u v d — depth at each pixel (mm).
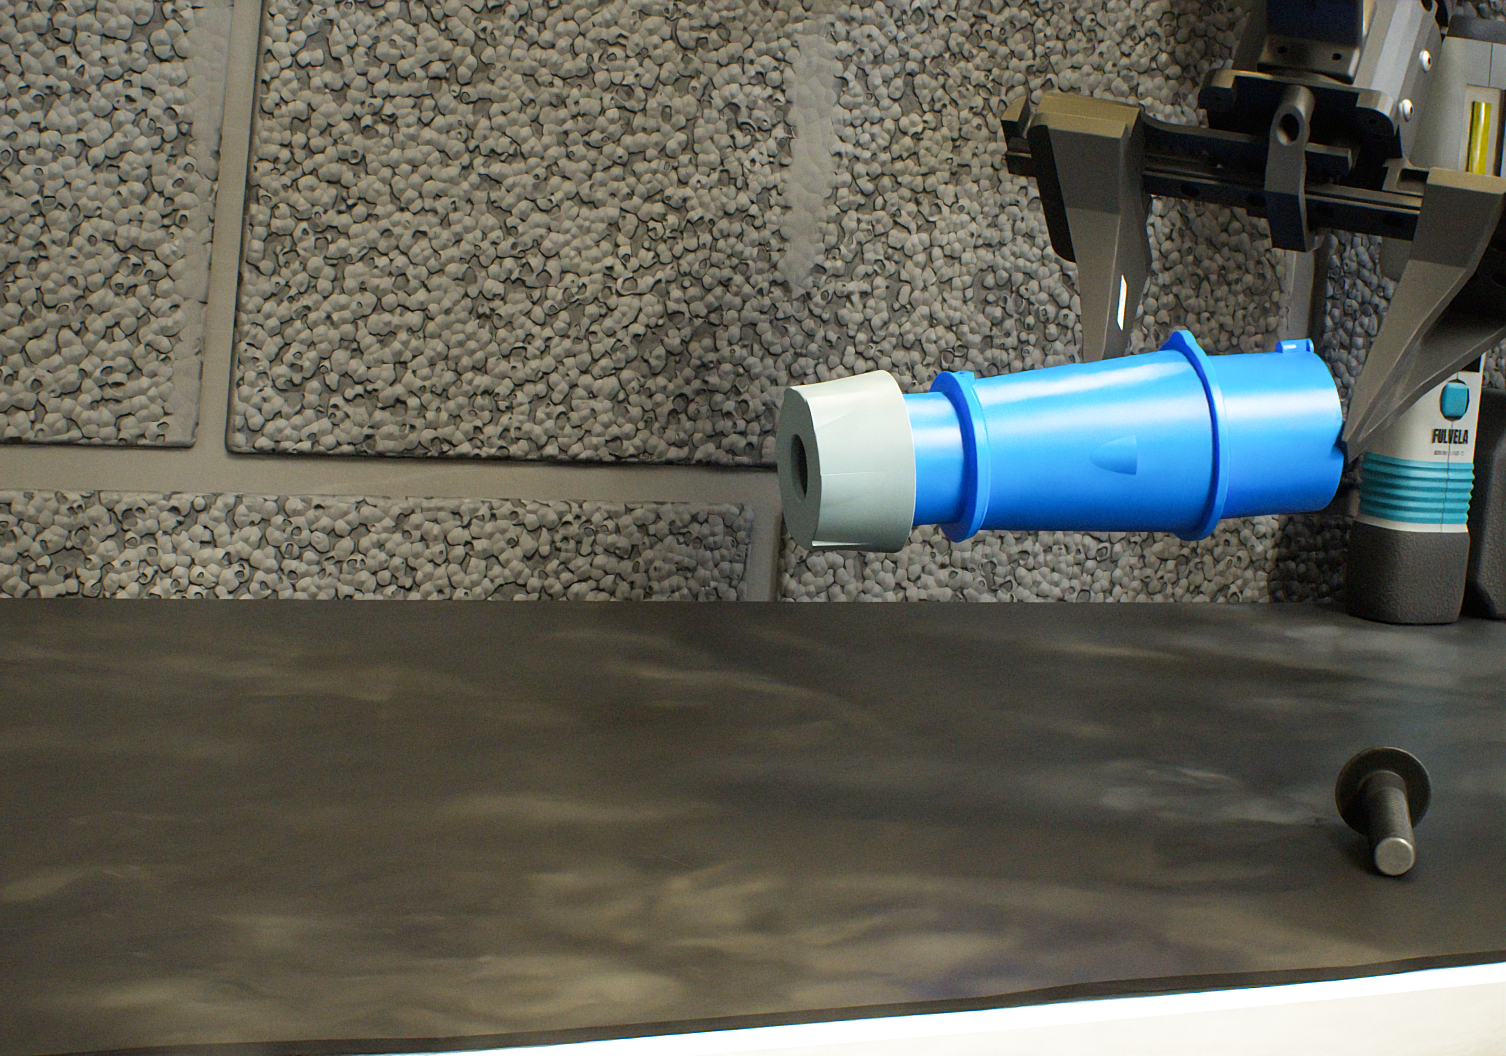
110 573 1096
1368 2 940
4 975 627
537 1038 630
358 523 1140
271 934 679
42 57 1056
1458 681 1163
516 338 1160
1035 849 830
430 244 1137
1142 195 959
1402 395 910
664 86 1174
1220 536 1335
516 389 1163
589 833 802
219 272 1103
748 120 1193
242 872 729
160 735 865
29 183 1060
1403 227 932
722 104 1187
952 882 786
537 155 1152
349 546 1140
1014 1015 688
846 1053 665
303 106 1105
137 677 941
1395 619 1289
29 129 1057
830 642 1121
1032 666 1111
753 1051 653
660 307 1187
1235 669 1144
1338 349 1352
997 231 1256
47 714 876
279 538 1126
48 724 863
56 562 1086
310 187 1111
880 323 1236
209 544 1113
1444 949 758
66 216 1069
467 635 1066
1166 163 954
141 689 924
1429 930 778
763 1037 656
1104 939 743
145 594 1104
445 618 1095
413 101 1125
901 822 848
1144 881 805
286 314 1113
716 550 1216
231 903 701
